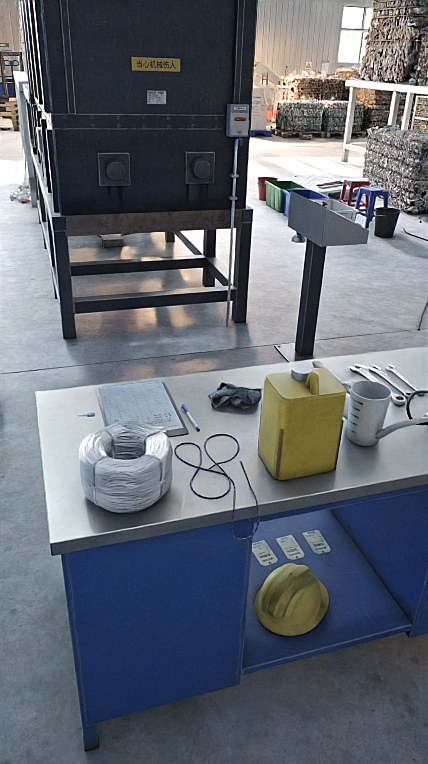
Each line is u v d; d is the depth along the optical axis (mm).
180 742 1775
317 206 3497
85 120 3602
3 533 2518
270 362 4019
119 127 3678
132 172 3833
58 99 3512
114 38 3450
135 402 1848
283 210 7924
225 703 1886
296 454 1502
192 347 4188
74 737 1778
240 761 1732
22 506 2671
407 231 7287
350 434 1692
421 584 1873
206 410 1827
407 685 1961
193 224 4117
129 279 5411
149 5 3424
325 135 15963
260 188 8530
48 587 2272
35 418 3315
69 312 4154
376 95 15832
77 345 4158
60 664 1988
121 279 5404
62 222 3850
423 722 1852
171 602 1550
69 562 1381
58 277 4015
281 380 1494
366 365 2133
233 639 1701
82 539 1334
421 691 1943
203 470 1561
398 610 1994
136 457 1493
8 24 19086
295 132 15608
